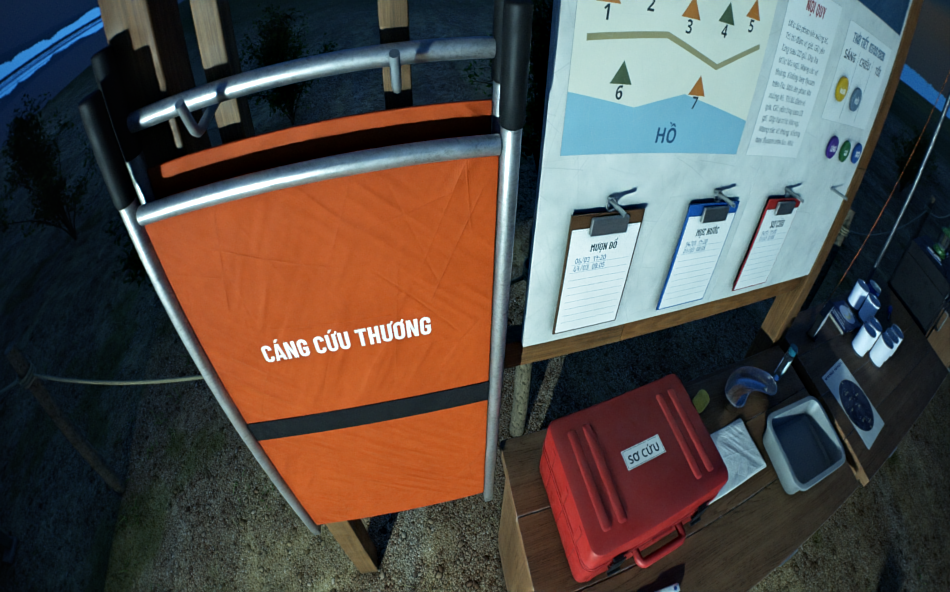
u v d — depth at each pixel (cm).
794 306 115.8
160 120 35.5
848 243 331.9
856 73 63.2
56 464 136.3
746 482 94.0
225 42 38.4
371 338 60.5
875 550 135.9
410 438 80.3
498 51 44.3
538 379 212.1
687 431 85.3
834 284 282.0
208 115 37.3
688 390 114.4
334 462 79.0
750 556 80.7
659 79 55.9
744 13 51.4
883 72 64.7
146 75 34.3
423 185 48.0
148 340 206.3
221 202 40.0
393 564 147.9
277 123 419.8
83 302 220.8
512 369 215.6
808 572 137.9
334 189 44.7
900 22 56.2
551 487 88.6
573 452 82.2
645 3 48.3
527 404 173.9
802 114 66.9
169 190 41.1
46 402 95.6
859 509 153.0
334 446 75.4
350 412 69.8
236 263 45.8
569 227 67.1
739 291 98.2
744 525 86.2
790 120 67.1
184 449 165.1
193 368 197.8
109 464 134.8
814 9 52.4
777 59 57.7
